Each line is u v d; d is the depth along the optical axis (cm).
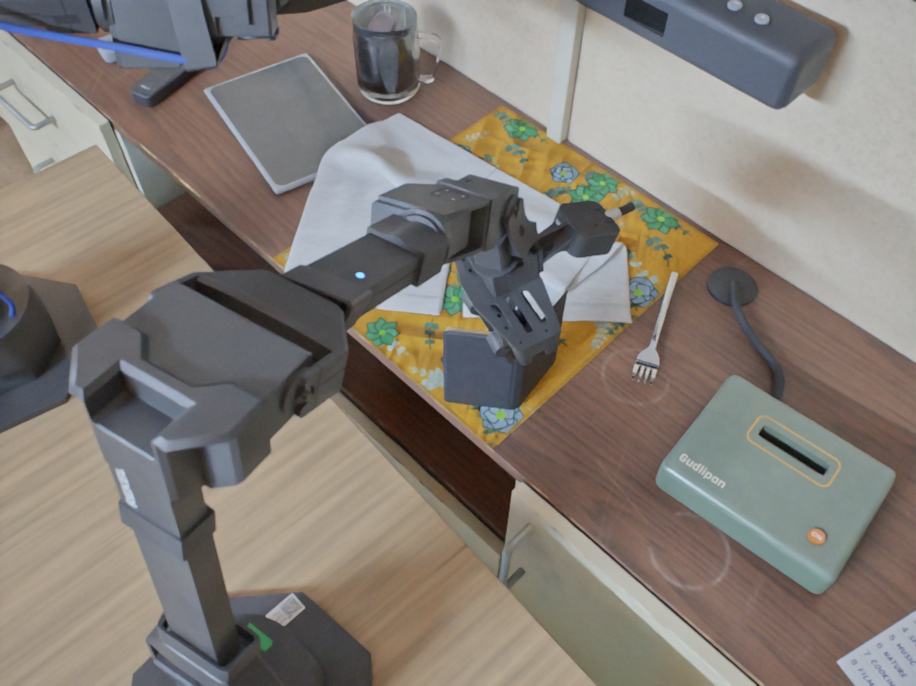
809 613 80.8
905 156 83.8
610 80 106.3
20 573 79.0
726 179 102.2
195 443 37.2
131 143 123.5
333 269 50.9
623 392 94.8
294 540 81.2
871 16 78.1
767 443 85.9
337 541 81.2
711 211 107.0
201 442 37.3
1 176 191.7
